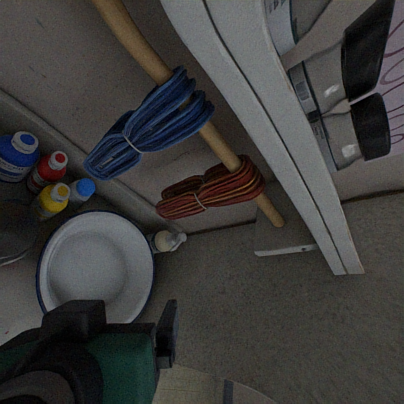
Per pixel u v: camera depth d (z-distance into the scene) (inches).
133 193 22.12
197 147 16.37
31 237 13.42
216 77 5.31
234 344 16.29
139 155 10.91
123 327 6.47
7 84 15.53
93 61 12.47
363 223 15.01
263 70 4.90
